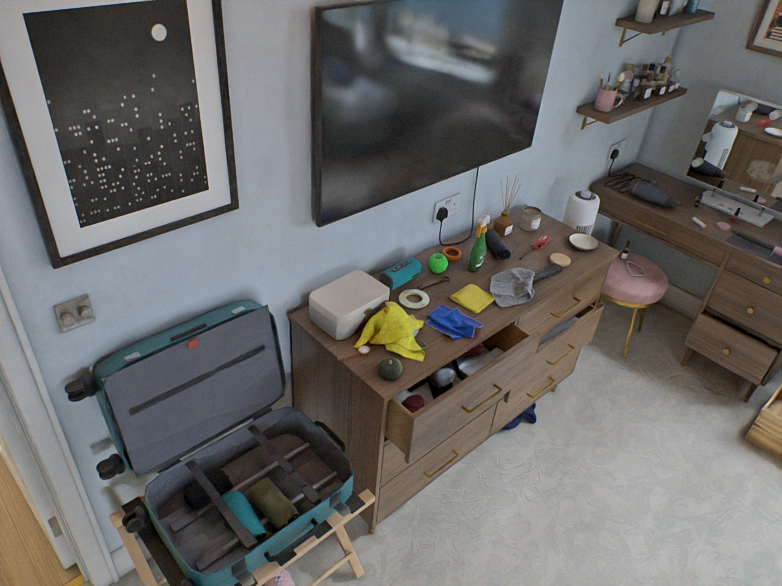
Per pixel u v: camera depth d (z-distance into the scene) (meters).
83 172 1.380
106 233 1.491
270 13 1.521
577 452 2.747
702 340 3.039
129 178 1.462
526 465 2.672
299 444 2.055
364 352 1.939
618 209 3.178
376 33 1.706
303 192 1.887
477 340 2.040
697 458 2.765
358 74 1.734
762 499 2.609
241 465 1.973
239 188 1.716
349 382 1.953
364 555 2.291
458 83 2.045
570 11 2.373
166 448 1.792
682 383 3.151
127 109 1.379
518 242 2.553
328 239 2.069
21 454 1.808
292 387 2.337
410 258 2.285
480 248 2.306
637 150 3.454
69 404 1.682
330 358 1.991
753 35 2.836
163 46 1.365
